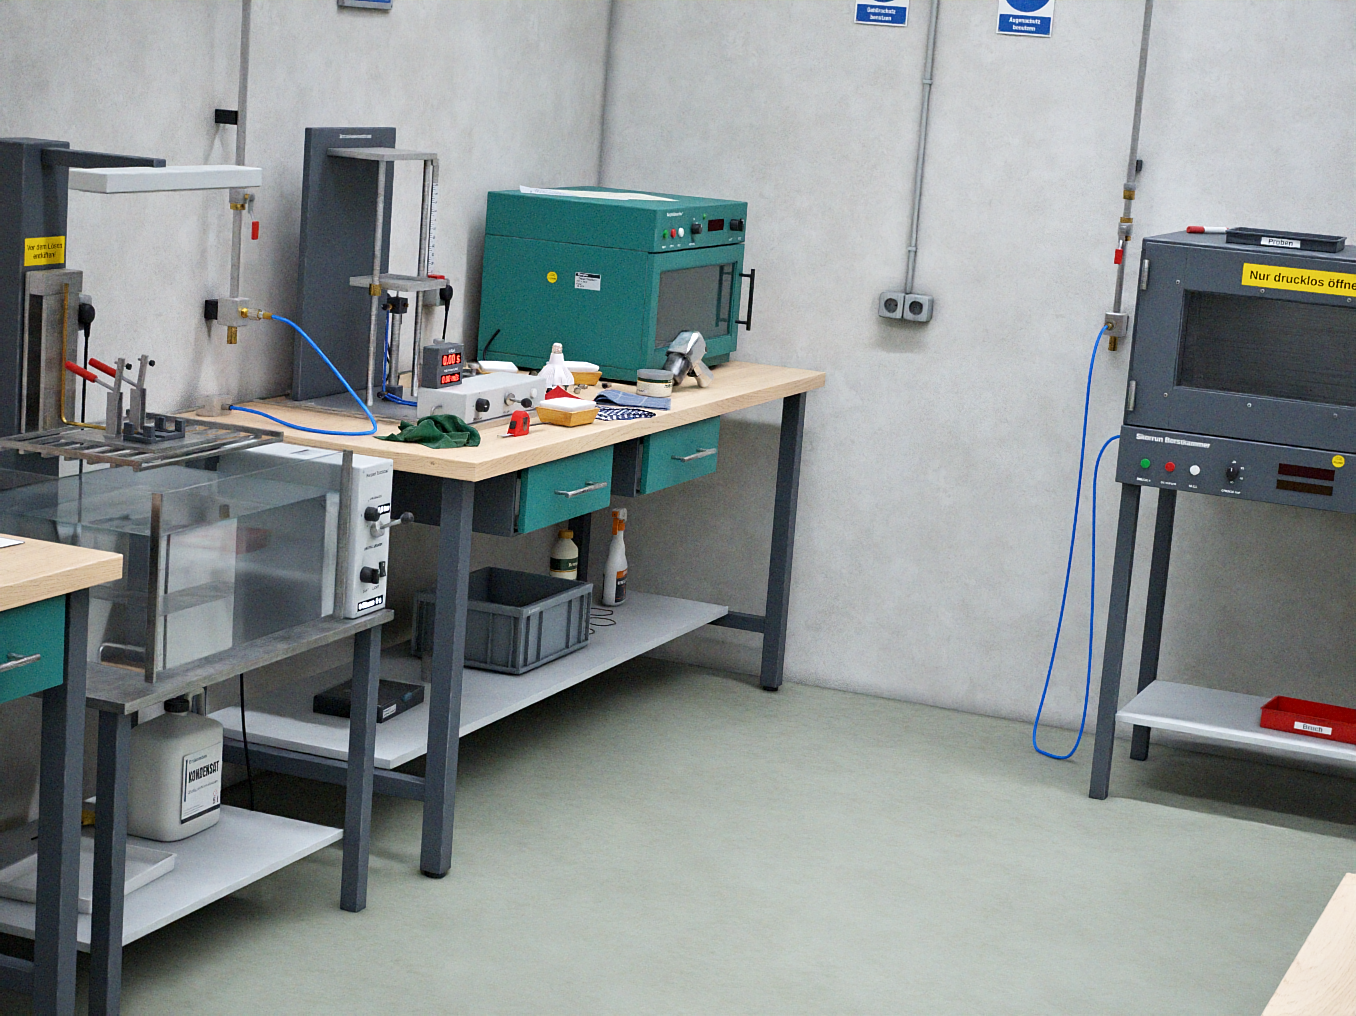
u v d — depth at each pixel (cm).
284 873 549.5
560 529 758.4
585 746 664.1
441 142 659.1
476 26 667.7
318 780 561.6
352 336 604.1
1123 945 544.6
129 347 545.7
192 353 567.9
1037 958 532.7
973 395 715.5
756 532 745.9
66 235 492.1
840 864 584.1
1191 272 620.7
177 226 555.9
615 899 549.1
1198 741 704.5
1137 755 691.5
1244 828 636.2
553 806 611.0
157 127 544.0
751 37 726.1
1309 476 616.5
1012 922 553.8
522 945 517.5
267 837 518.3
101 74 523.6
